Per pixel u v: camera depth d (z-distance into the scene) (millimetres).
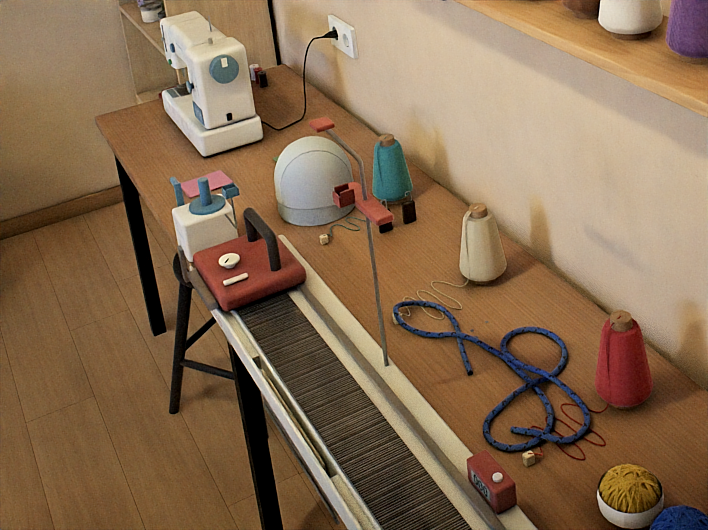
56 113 3878
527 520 1399
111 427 2834
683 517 1362
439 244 2189
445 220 2280
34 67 3799
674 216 1697
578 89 1862
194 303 3366
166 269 3576
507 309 1951
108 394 2968
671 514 1369
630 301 1873
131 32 3891
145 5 3632
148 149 2766
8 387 3038
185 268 2235
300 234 2278
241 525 2465
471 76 2219
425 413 1616
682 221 1681
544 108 1982
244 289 1917
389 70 2607
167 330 3238
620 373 1636
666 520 1363
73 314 3366
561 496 1508
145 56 3940
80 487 2629
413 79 2490
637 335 1635
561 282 2018
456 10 2209
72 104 3901
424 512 1424
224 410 2859
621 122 1768
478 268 2008
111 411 2897
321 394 1676
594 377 1747
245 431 2246
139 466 2682
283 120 2867
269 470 2276
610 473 1454
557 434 1628
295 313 1894
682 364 1774
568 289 1994
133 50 3911
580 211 1953
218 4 3216
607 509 1421
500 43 2074
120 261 3653
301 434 1624
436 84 2383
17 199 3878
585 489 1516
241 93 2679
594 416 1659
